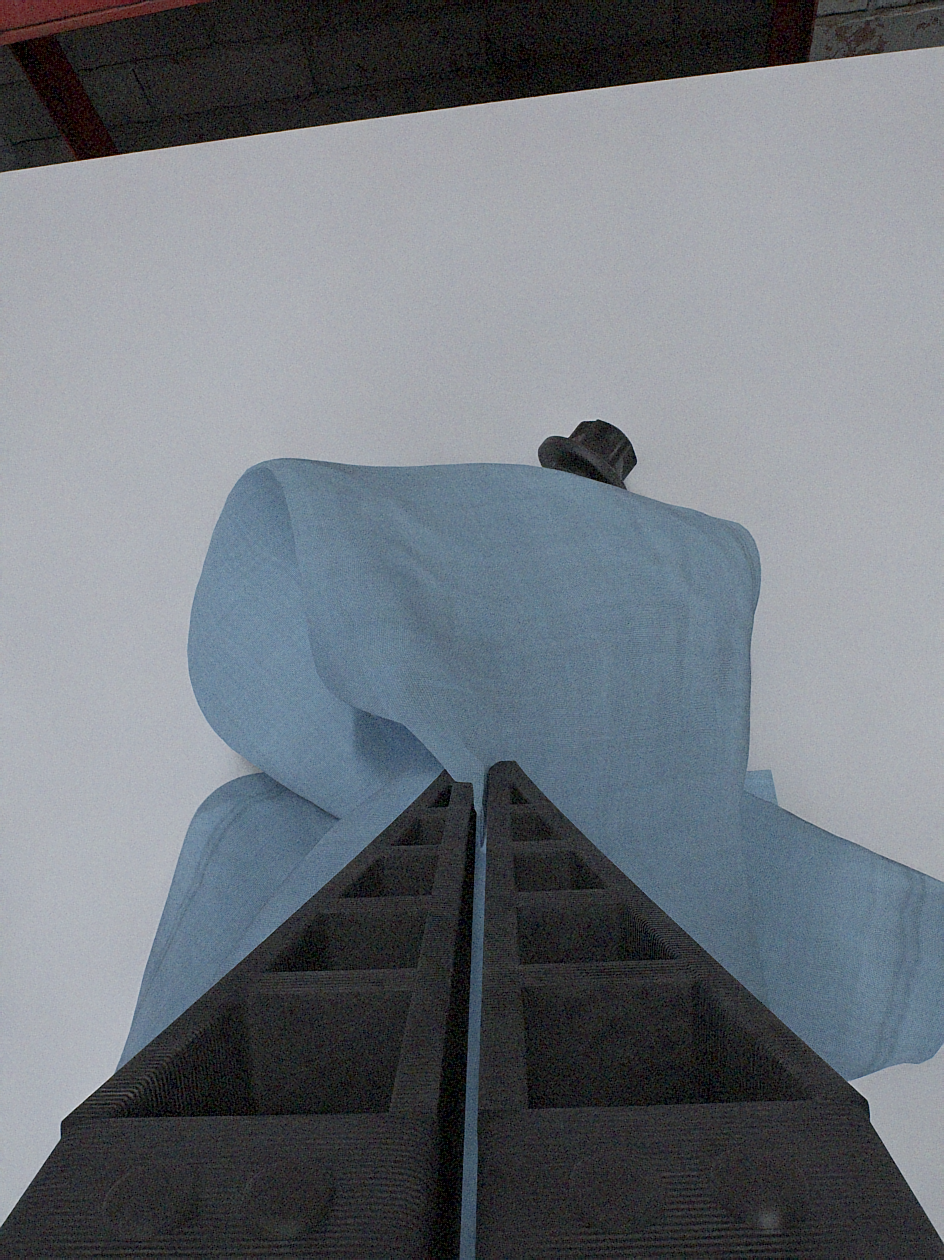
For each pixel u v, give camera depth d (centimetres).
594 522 17.3
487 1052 5.2
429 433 25.4
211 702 19.7
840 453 22.8
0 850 21.7
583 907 7.4
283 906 13.4
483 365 26.3
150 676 23.3
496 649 14.6
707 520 19.5
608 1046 6.1
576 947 7.5
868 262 25.6
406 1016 6.1
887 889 16.7
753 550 20.5
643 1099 6.1
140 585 24.7
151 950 19.2
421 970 6.3
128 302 30.3
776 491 22.6
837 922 16.6
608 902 7.4
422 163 31.1
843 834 18.6
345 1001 6.1
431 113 32.3
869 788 18.9
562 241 28.1
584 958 7.5
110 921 20.4
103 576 25.1
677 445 23.8
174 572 24.7
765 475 22.9
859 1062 15.8
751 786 19.2
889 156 27.4
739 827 17.6
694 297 26.1
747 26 97.2
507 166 30.2
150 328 29.5
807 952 16.6
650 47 99.6
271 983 6.2
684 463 23.5
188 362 28.5
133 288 30.6
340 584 13.7
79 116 100.0
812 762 19.4
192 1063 5.5
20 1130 18.6
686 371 24.9
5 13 35.5
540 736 13.7
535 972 6.2
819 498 22.3
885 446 22.7
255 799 19.2
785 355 24.6
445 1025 5.5
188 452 26.7
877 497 22.1
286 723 18.6
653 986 6.0
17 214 33.9
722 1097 5.7
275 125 109.1
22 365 29.8
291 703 18.6
